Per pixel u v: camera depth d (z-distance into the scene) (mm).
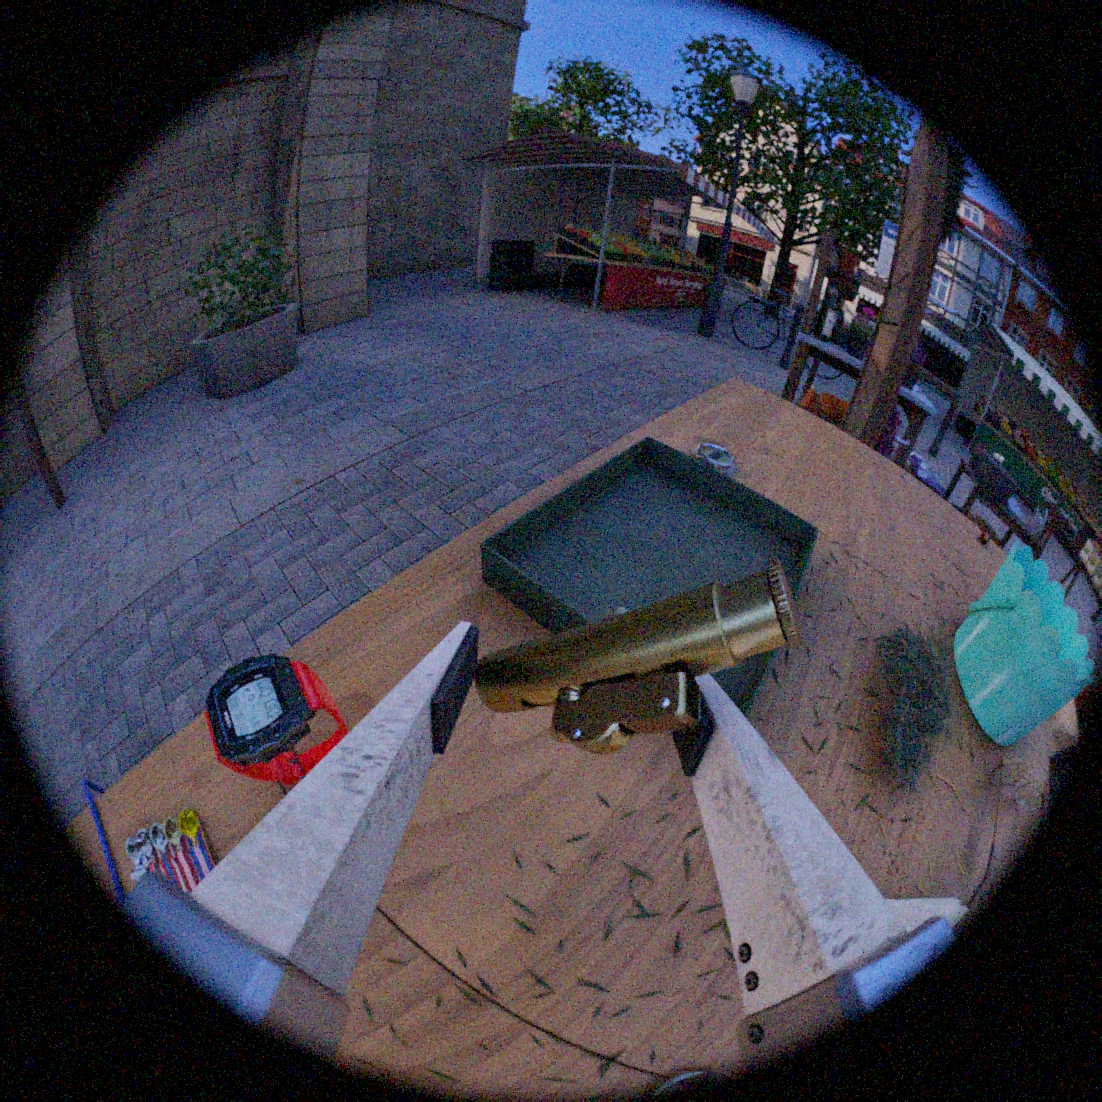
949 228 321
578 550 307
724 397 610
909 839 130
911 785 147
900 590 309
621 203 6825
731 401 601
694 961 105
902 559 348
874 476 495
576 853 156
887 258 2446
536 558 297
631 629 71
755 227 4864
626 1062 56
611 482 369
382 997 79
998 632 180
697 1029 68
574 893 139
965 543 403
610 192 3528
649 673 68
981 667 194
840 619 278
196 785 135
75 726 521
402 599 262
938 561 356
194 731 159
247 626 1065
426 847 150
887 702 217
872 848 135
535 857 153
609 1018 81
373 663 224
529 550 303
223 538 1330
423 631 245
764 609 57
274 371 2571
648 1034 71
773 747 200
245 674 128
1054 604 162
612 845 160
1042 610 180
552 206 5699
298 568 1270
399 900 125
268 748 109
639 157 3566
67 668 646
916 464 1950
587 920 128
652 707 63
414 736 55
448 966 102
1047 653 113
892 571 330
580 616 224
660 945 115
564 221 6140
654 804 177
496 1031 73
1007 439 3452
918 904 80
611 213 6836
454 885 137
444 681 69
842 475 472
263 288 2065
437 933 115
